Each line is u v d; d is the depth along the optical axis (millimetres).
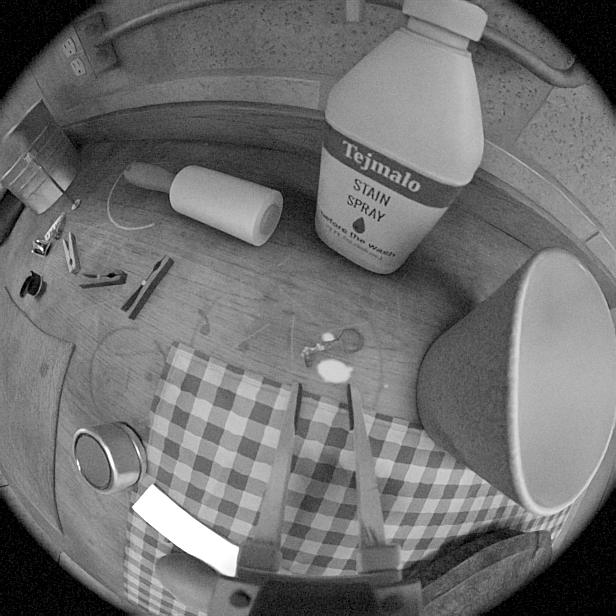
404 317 207
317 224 214
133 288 198
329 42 139
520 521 125
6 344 171
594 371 90
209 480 157
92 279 200
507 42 59
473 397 94
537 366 152
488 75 108
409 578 111
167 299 207
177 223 233
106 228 233
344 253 215
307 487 159
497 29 62
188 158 267
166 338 195
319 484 160
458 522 139
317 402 182
